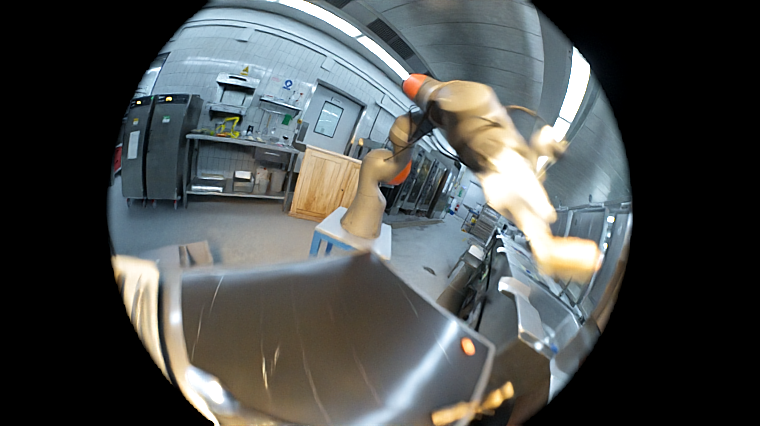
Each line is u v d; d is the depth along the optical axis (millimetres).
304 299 241
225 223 1367
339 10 964
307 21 1170
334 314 237
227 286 180
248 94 1457
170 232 729
